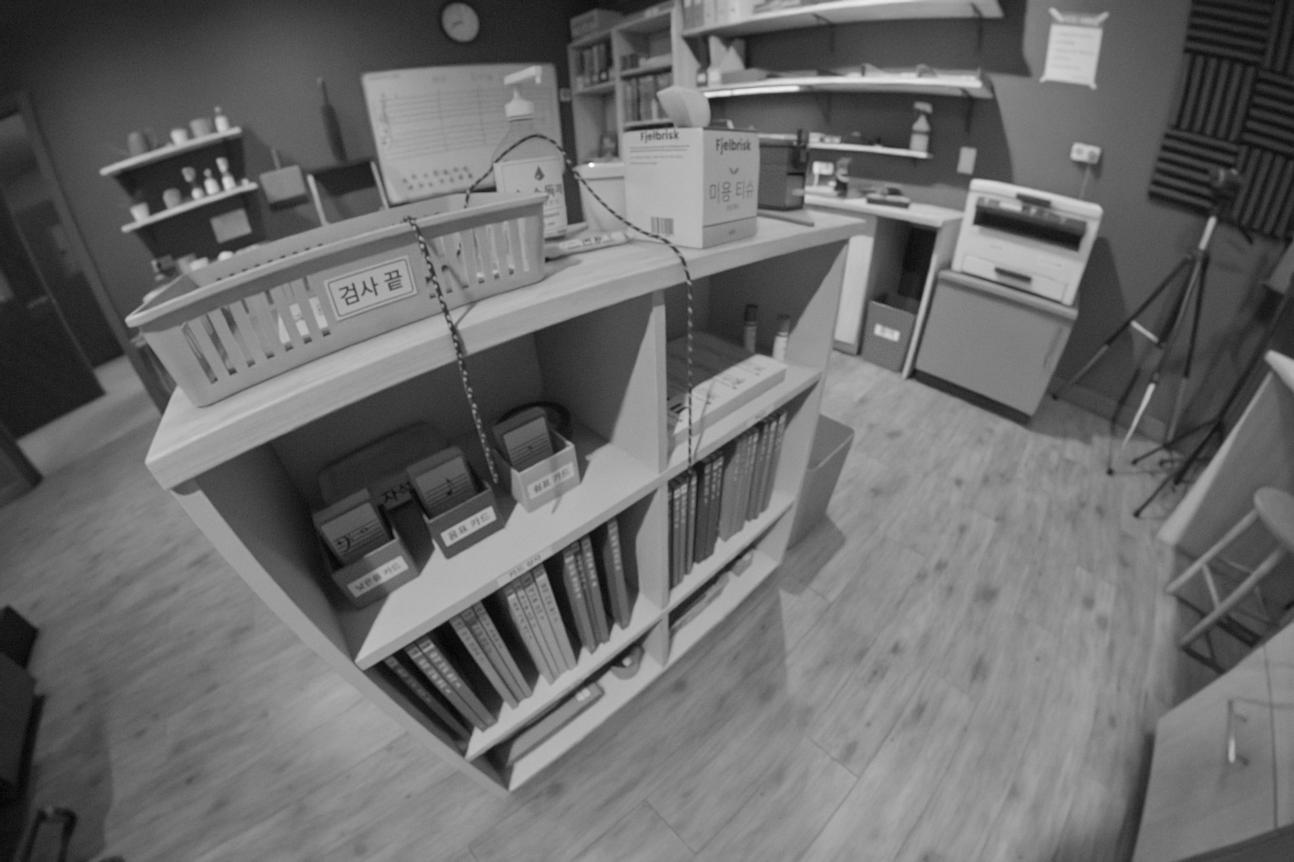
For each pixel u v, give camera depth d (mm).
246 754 746
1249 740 340
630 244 481
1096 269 1455
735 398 655
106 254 1583
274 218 2192
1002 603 994
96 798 563
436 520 429
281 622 1056
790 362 797
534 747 747
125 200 1548
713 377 697
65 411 2482
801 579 1142
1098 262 1436
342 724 840
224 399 239
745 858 633
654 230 474
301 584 336
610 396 569
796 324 774
